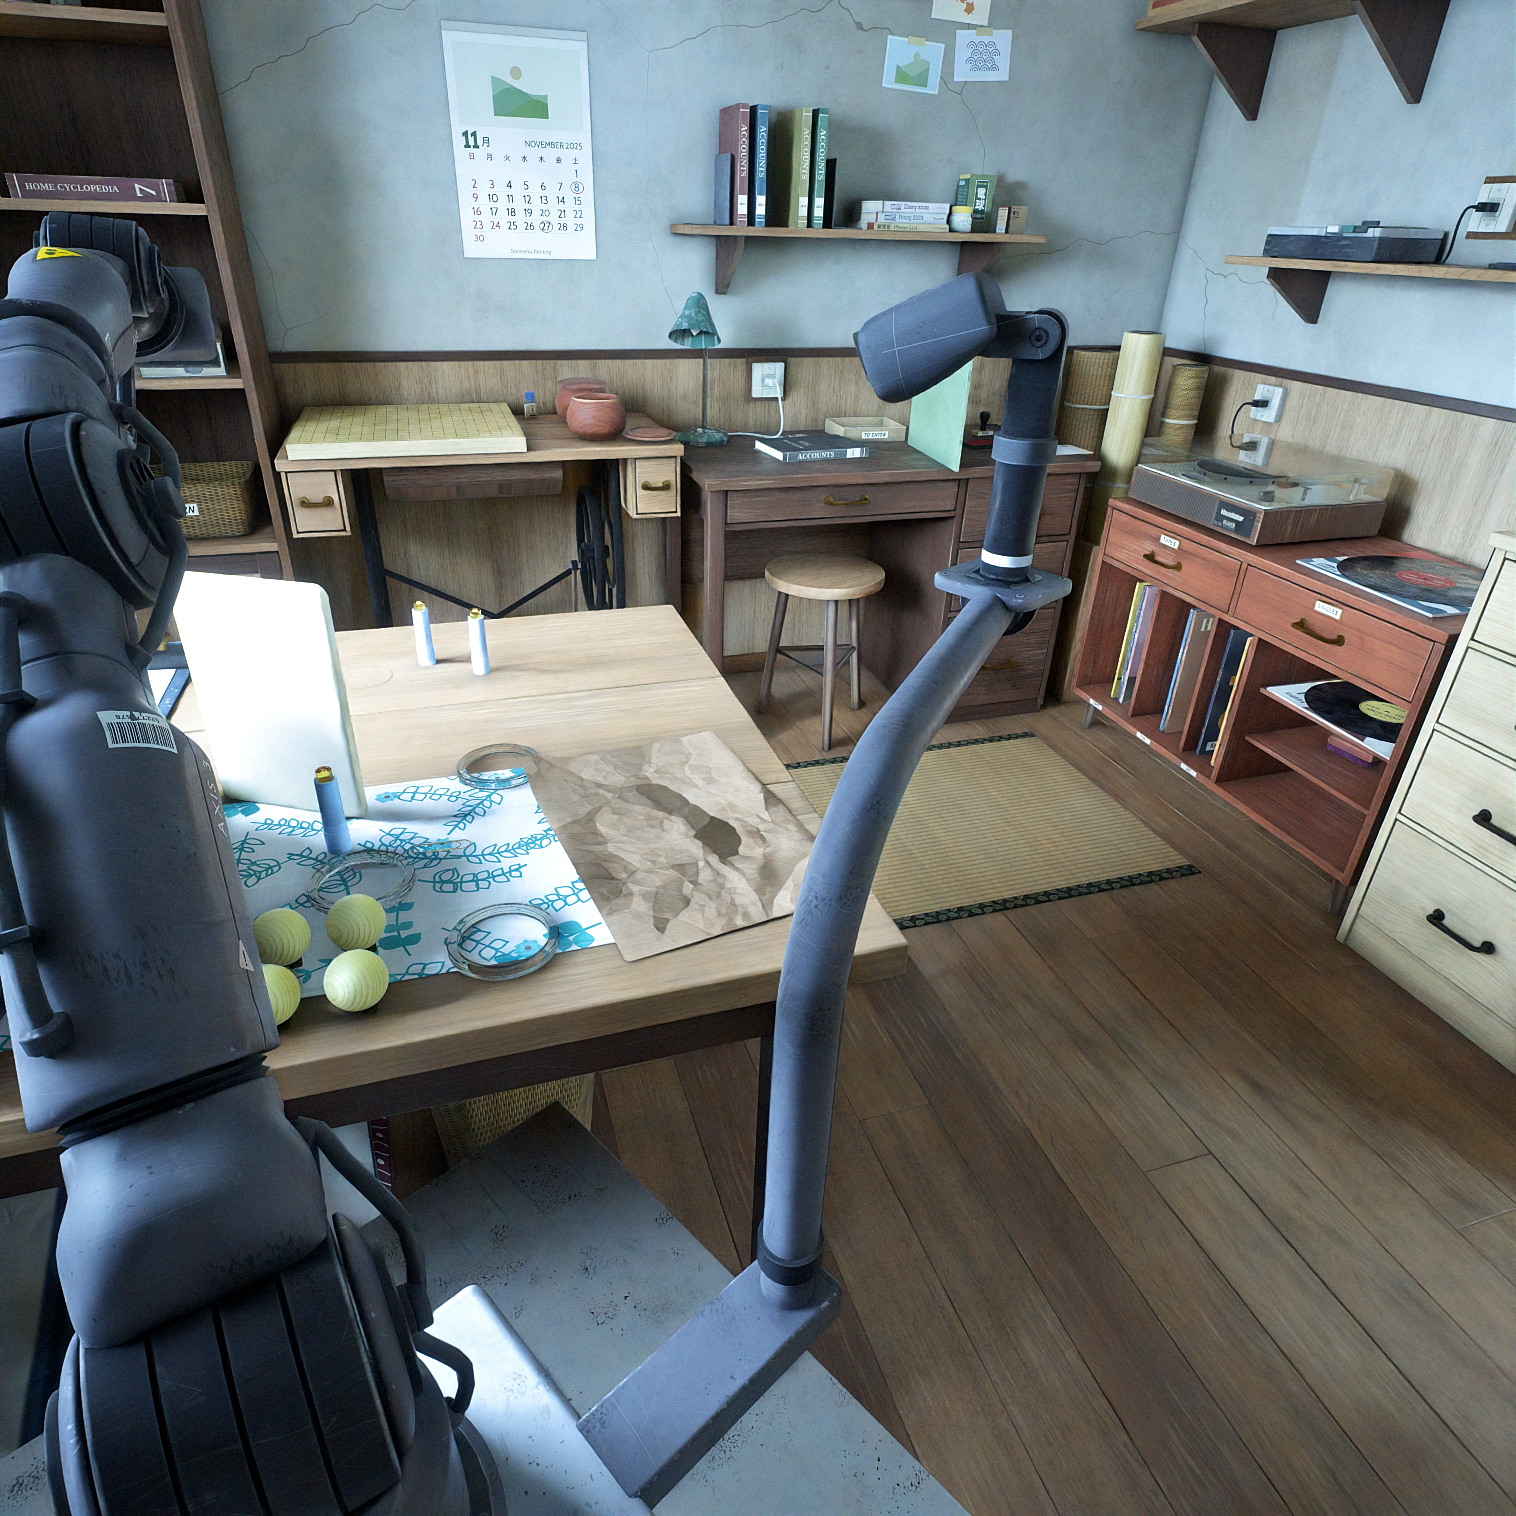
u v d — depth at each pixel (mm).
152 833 296
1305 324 2336
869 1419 576
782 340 2489
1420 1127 1484
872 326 505
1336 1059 1603
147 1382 251
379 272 2155
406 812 860
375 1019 641
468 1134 1251
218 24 1884
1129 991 1733
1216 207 2546
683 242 2312
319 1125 312
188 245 2020
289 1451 255
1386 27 1918
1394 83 2060
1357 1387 1146
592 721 1027
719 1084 1522
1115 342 2771
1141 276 2701
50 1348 1023
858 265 2458
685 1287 644
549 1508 382
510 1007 654
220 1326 264
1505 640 1508
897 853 2087
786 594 2484
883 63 2261
